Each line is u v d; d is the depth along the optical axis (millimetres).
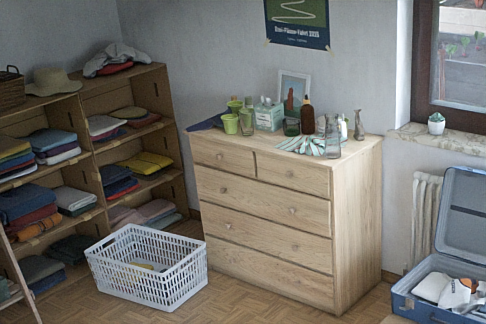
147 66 4271
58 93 3873
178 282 3915
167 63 4334
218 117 3958
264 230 3835
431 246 3825
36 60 4036
